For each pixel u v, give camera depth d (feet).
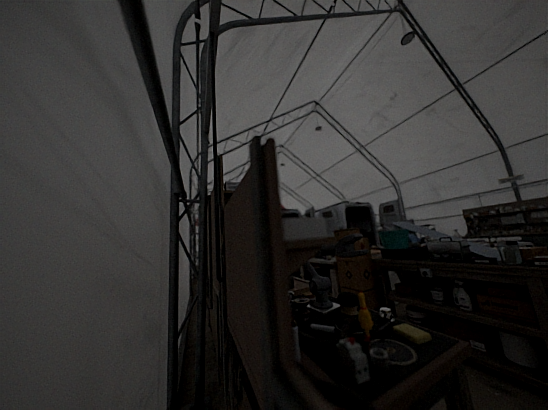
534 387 4.328
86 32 1.305
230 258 2.671
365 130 27.011
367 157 30.856
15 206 0.786
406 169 29.355
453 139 22.900
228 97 13.702
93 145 1.380
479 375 4.815
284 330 1.020
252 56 11.580
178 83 5.821
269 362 1.046
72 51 1.156
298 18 9.105
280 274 1.073
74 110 1.171
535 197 18.957
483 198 22.408
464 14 14.952
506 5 13.811
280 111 22.327
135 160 2.312
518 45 15.052
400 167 29.638
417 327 2.146
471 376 4.805
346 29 15.563
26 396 0.828
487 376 4.761
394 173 31.046
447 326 5.798
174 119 5.538
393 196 32.698
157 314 3.476
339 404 1.134
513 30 14.576
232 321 2.555
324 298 2.937
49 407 0.954
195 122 13.108
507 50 15.504
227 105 14.502
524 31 14.396
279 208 1.155
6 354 0.744
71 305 1.126
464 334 5.439
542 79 15.963
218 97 12.992
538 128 18.363
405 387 1.344
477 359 4.939
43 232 0.927
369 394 1.297
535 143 18.860
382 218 23.616
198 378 4.586
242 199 1.928
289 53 13.617
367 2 12.968
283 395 0.878
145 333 2.677
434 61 17.940
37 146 0.898
